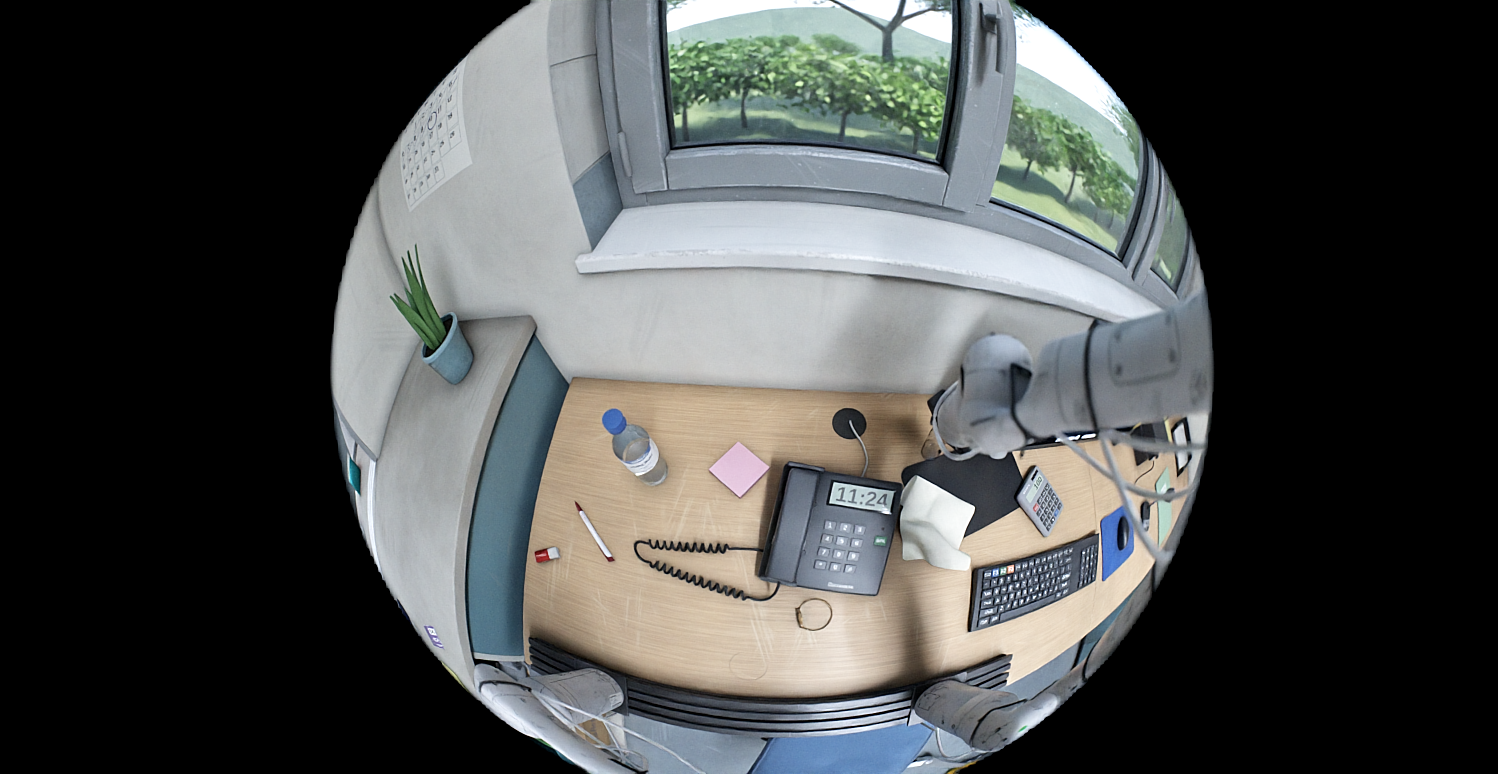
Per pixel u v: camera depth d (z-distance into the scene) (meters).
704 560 0.529
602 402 0.707
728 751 0.616
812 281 0.500
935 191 0.454
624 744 0.503
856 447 0.652
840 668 0.406
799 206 0.519
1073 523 0.501
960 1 0.151
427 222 0.335
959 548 0.521
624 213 0.528
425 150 0.197
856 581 0.480
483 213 0.367
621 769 0.072
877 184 0.463
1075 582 0.398
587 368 0.713
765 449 0.652
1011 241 0.506
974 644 0.393
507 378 0.508
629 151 0.424
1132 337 0.109
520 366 0.573
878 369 0.659
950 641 0.409
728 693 0.375
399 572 0.184
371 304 0.304
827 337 0.596
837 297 0.522
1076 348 0.162
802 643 0.440
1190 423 0.463
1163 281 0.413
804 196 0.516
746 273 0.495
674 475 0.619
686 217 0.504
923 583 0.490
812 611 0.476
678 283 0.514
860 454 0.644
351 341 0.215
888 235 0.476
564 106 0.278
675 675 0.391
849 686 0.380
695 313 0.566
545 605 0.435
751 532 0.561
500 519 0.462
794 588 0.502
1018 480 0.583
